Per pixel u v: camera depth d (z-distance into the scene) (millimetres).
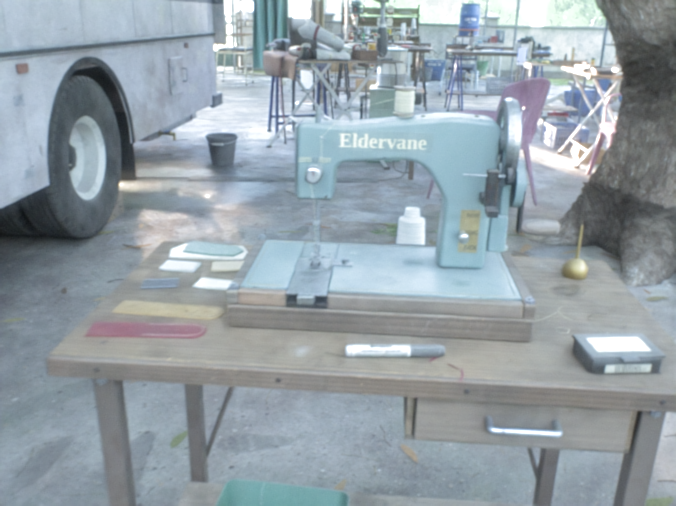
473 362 874
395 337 938
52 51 2911
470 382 830
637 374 853
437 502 1384
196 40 5148
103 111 3577
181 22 4758
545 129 6527
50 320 2605
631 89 3334
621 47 3209
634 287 3049
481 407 872
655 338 951
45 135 2923
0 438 1884
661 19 3014
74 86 3249
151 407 2046
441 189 986
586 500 1688
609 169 3464
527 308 911
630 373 855
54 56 2971
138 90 3993
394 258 1069
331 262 1027
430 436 894
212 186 4667
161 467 1777
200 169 5167
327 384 846
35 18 2798
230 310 948
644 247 3154
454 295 932
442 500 1390
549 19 15355
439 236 1032
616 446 877
